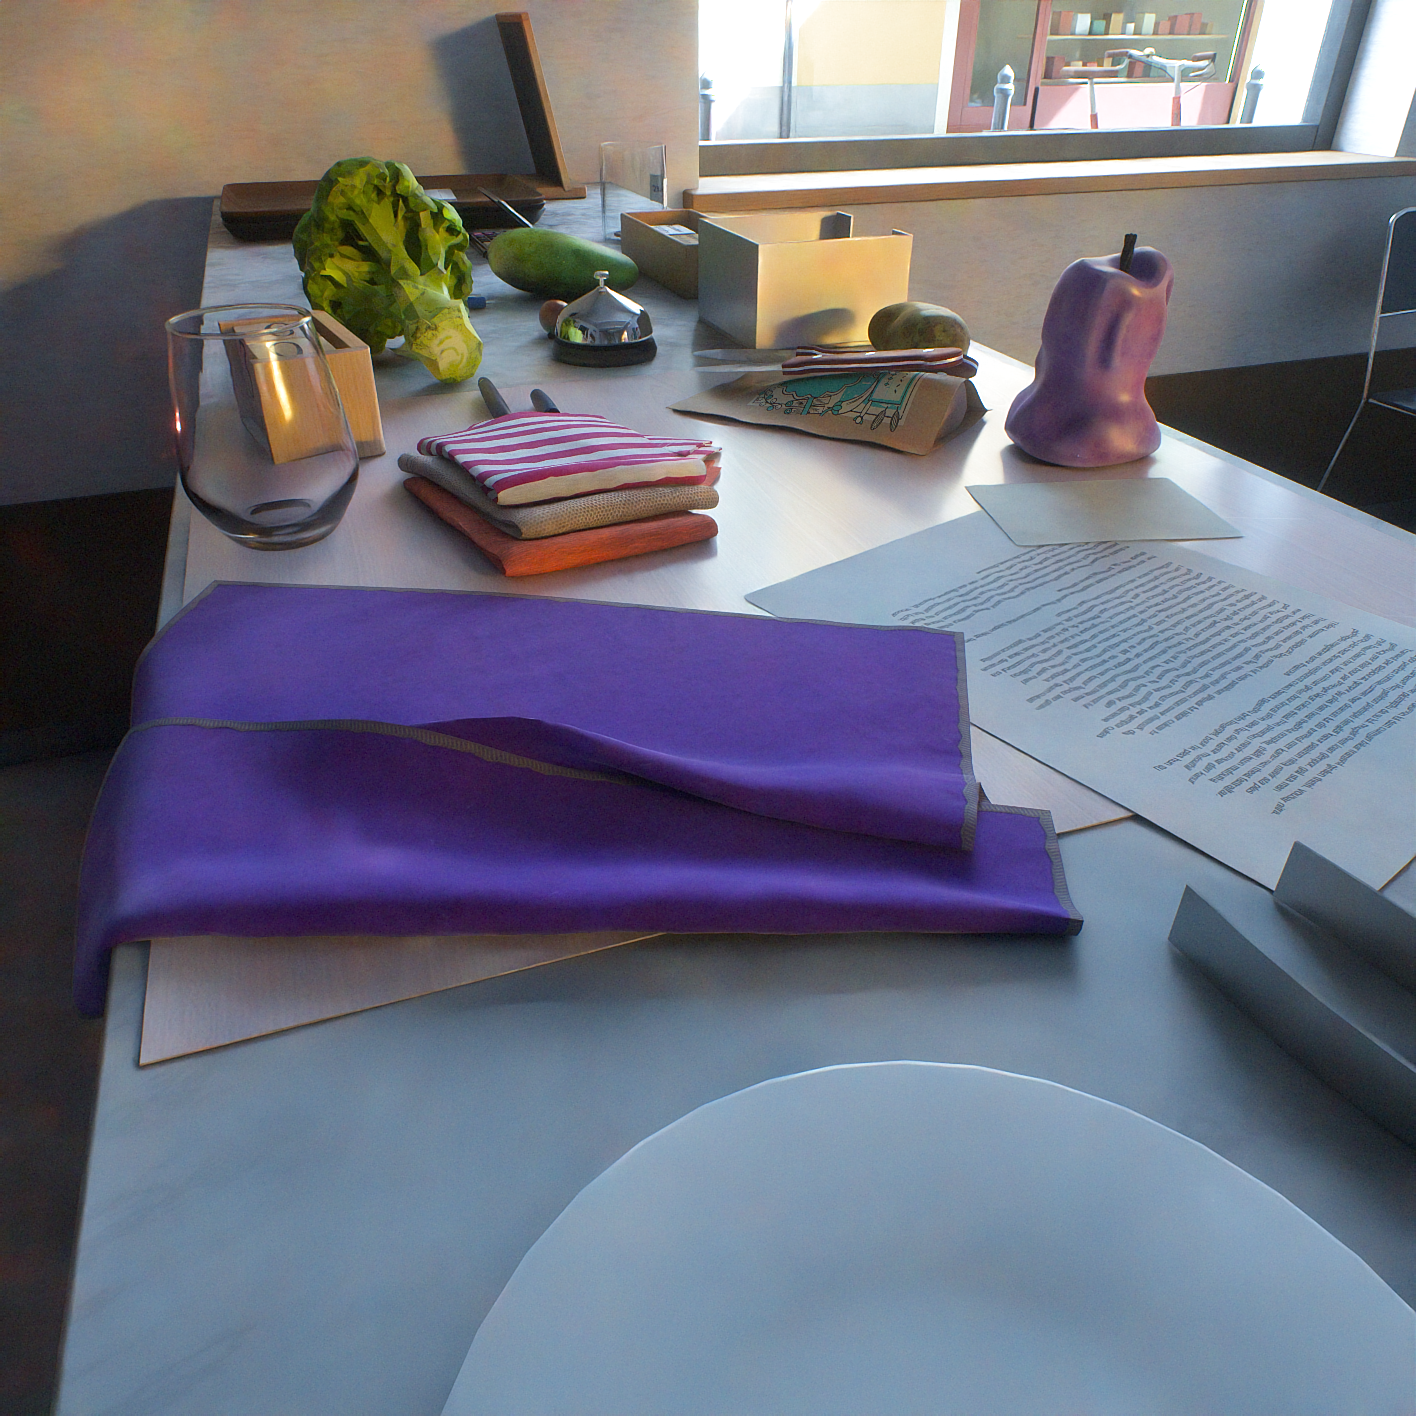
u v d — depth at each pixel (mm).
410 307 779
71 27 1499
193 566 538
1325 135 2461
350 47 1619
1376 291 2523
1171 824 366
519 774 381
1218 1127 268
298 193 1537
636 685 440
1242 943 293
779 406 732
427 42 1648
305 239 797
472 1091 276
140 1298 231
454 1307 230
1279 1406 206
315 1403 214
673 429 720
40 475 1768
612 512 549
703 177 2026
